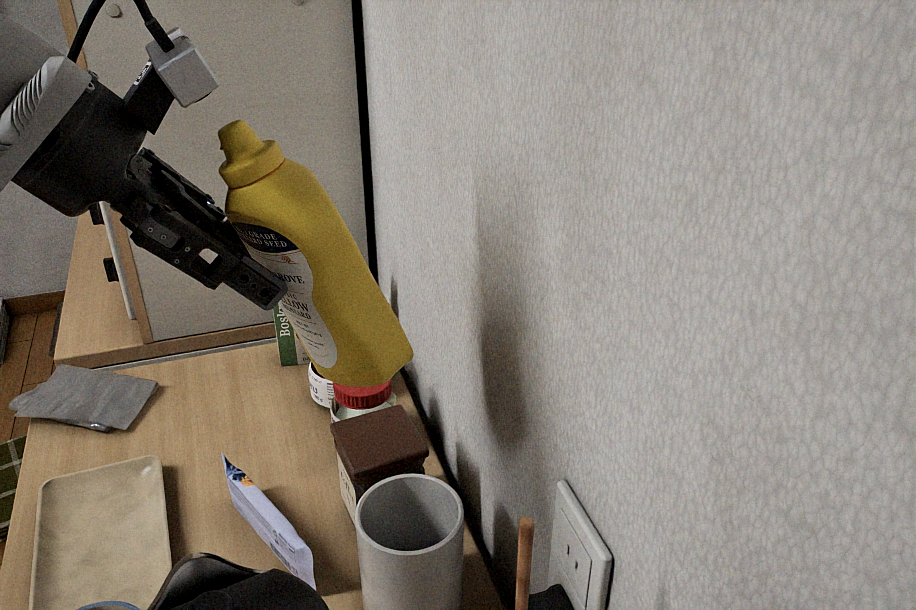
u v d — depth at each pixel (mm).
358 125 972
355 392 802
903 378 245
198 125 912
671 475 395
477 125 590
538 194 500
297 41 900
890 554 263
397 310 1001
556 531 547
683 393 372
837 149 256
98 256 1227
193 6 848
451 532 615
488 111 562
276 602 435
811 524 299
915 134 227
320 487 814
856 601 282
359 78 990
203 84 437
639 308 399
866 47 238
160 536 741
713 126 316
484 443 715
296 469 836
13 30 420
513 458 640
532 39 470
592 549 490
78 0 812
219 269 467
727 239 319
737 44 294
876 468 262
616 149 395
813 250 274
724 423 343
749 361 319
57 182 438
